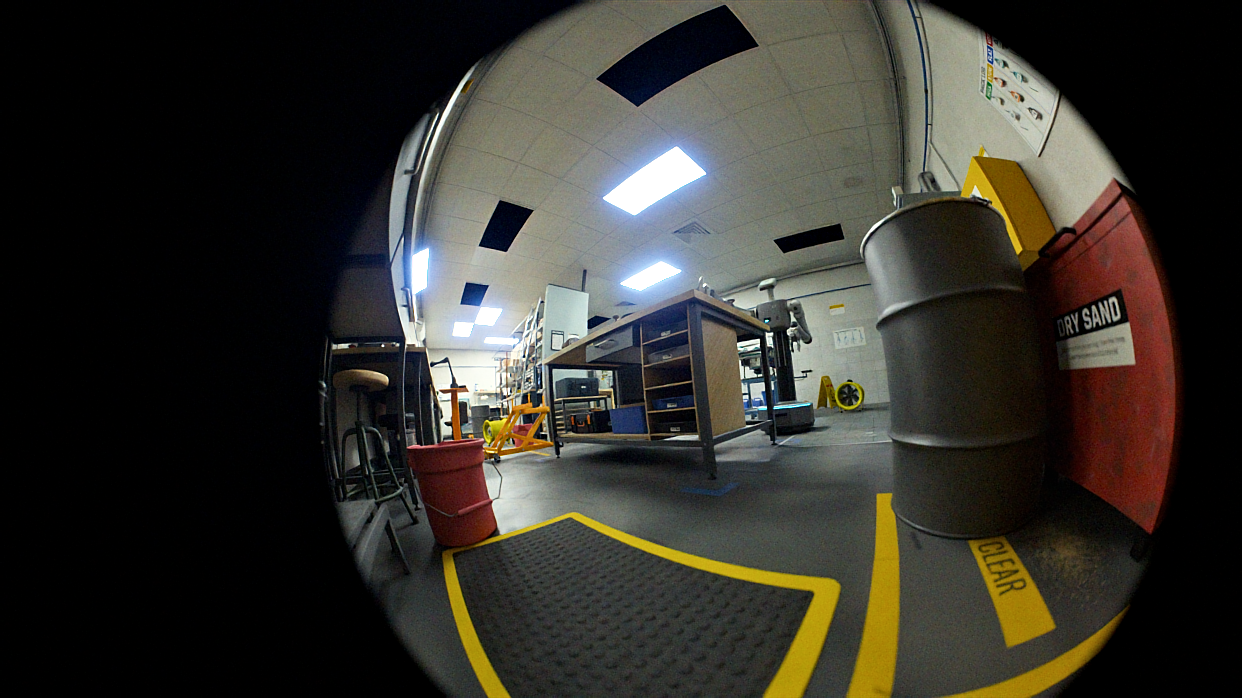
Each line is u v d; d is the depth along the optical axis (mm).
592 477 1273
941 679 121
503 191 1419
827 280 5029
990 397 376
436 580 172
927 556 390
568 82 599
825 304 5079
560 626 245
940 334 440
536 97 568
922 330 474
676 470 1384
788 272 5298
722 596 386
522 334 5871
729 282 5552
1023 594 173
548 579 367
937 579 315
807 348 5282
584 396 3280
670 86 1034
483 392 5899
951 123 729
